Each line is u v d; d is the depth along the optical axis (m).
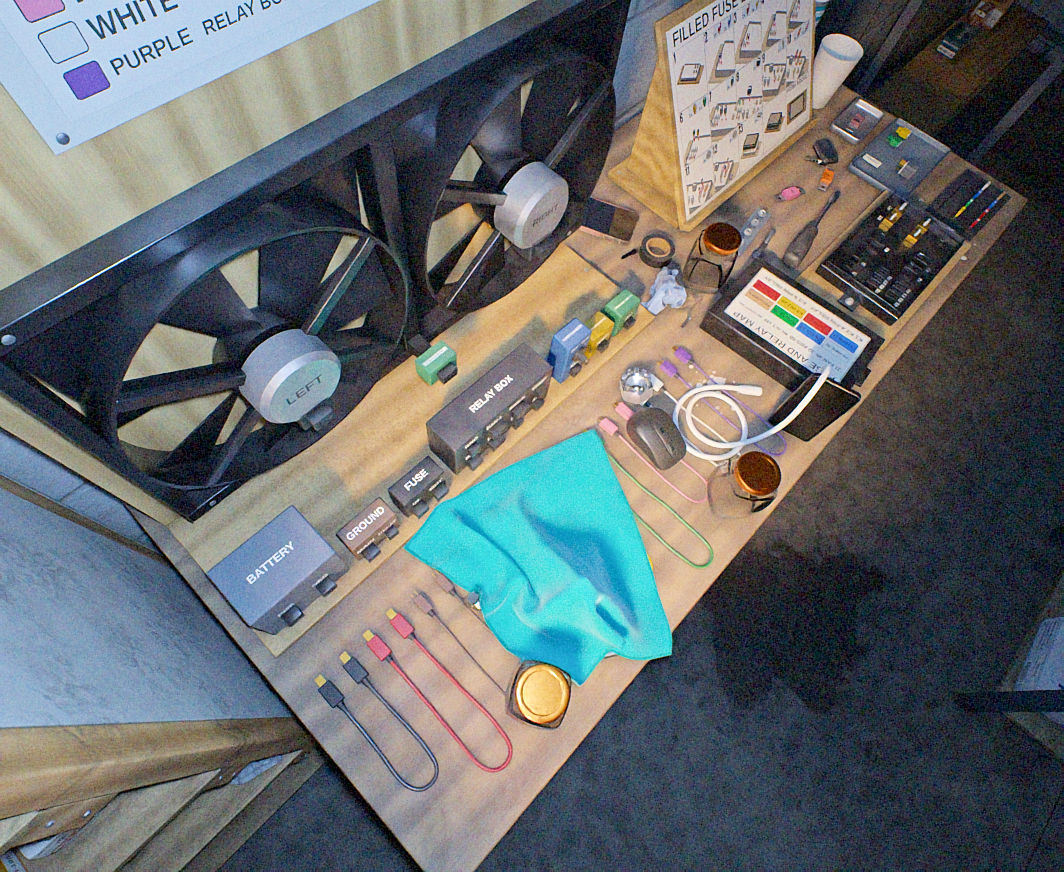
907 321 1.051
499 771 0.715
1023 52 2.953
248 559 0.687
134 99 0.414
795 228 1.121
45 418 0.455
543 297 0.992
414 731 0.721
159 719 0.554
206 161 0.485
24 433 0.533
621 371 0.960
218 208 0.442
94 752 0.427
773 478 0.787
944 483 1.926
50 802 0.403
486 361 0.933
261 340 0.558
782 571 1.761
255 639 0.752
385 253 0.611
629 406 0.934
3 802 0.354
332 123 0.484
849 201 1.162
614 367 0.962
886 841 1.496
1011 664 1.573
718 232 0.960
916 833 1.509
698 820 1.481
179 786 0.682
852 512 1.857
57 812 0.428
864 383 0.989
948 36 2.520
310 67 0.496
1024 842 1.520
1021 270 2.343
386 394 0.895
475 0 0.574
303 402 0.593
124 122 0.419
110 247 0.417
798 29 1.090
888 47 2.191
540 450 0.891
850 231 1.113
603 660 0.776
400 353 0.795
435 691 0.745
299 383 0.566
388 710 0.732
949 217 1.149
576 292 1.002
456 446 0.774
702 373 0.971
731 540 0.858
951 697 1.653
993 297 2.272
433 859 0.674
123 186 0.450
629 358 0.971
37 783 0.369
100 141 0.418
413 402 0.893
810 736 1.582
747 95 1.063
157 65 0.410
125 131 0.425
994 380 2.112
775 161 1.192
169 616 0.817
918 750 1.589
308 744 1.024
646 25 1.061
